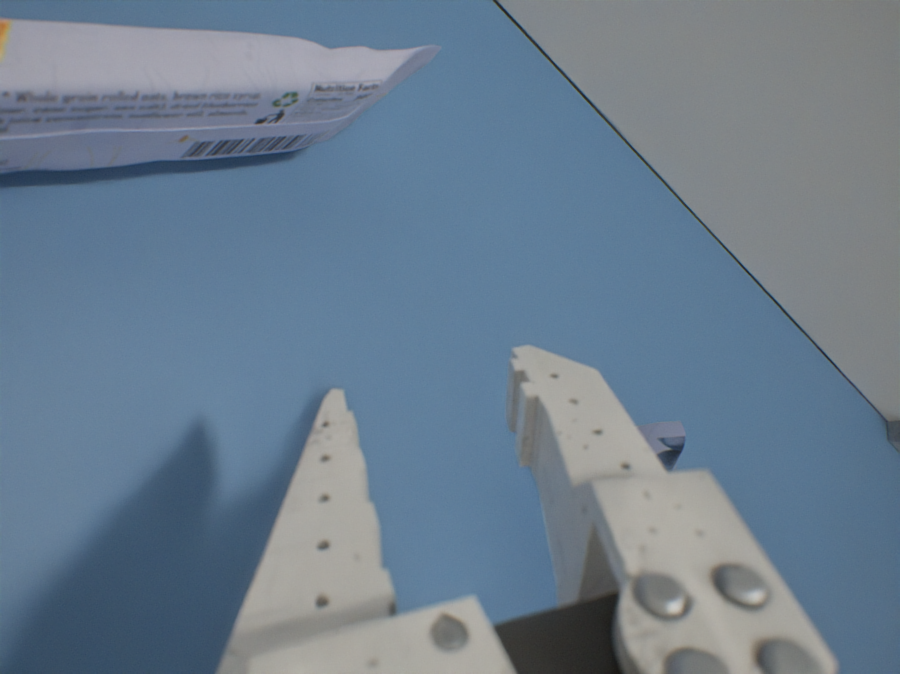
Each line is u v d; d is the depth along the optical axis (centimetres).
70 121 14.1
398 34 27.1
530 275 29.3
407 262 24.8
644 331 34.3
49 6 18.3
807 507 42.3
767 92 32.6
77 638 15.6
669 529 8.5
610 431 11.8
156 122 15.5
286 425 20.2
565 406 12.5
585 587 10.1
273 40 16.3
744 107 33.6
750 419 39.9
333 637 7.6
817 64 30.8
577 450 11.3
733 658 7.1
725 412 38.0
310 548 9.6
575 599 10.3
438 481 23.5
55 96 13.0
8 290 16.2
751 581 7.7
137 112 14.7
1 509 15.2
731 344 40.3
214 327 19.4
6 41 12.3
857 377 51.3
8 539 15.1
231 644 8.2
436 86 27.9
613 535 8.4
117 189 18.4
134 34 14.0
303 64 16.7
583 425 12.0
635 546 8.3
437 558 22.8
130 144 16.1
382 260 24.0
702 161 37.2
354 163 24.1
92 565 16.1
